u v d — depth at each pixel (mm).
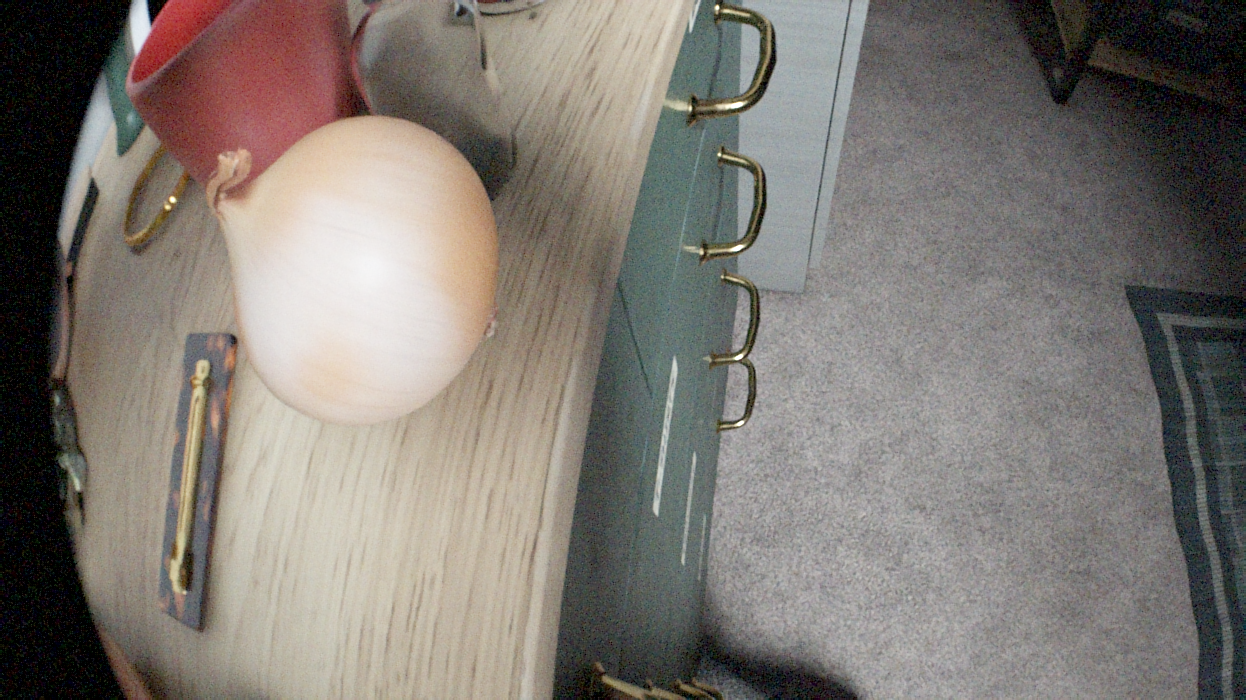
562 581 175
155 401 154
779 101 801
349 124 126
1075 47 1362
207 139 139
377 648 142
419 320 130
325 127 126
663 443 430
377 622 145
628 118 222
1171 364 1220
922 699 932
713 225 608
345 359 121
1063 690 952
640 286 316
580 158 213
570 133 217
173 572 124
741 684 917
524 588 156
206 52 112
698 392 624
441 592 152
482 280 147
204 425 151
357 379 125
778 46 724
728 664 927
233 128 145
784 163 903
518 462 169
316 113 178
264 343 113
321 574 147
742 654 936
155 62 124
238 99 138
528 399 177
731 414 1090
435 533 158
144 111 109
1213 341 1256
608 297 208
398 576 151
